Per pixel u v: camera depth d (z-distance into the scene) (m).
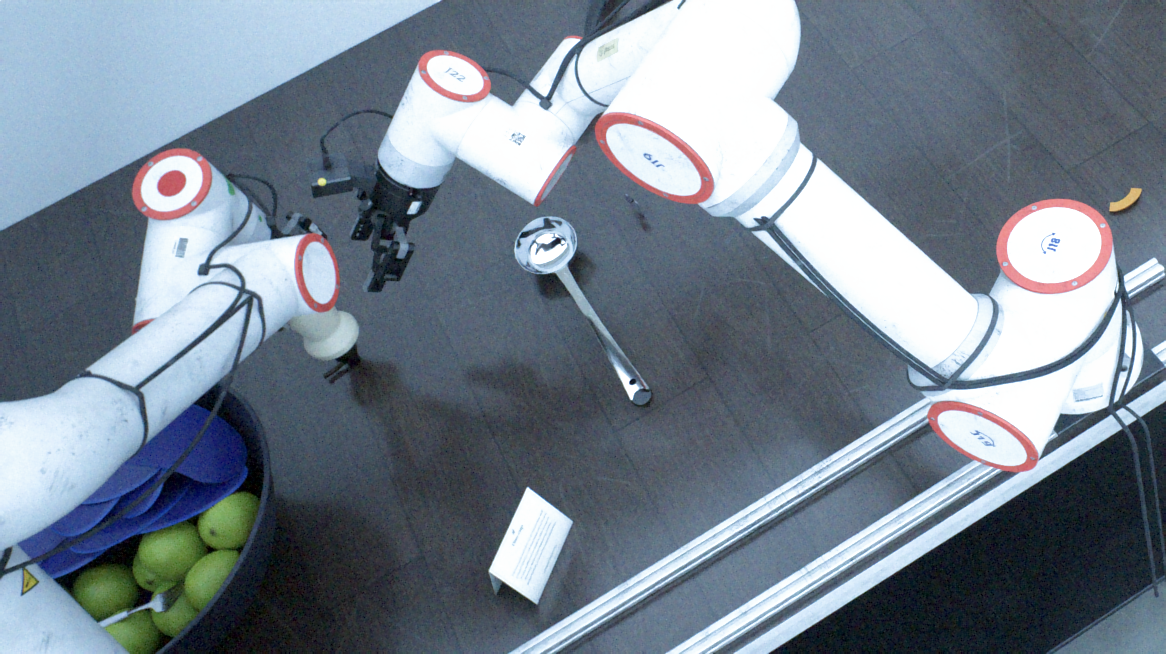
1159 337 1.715
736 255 1.907
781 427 1.739
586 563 1.680
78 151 2.181
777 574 1.627
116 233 2.150
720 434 1.749
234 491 1.694
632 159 1.339
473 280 1.966
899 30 2.094
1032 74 1.997
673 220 1.962
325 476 1.821
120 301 2.066
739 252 1.909
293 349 1.954
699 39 1.321
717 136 1.300
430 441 1.823
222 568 1.646
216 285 1.390
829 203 1.367
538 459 1.777
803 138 2.006
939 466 1.669
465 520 1.745
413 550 1.734
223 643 1.707
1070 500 2.289
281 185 2.144
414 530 1.750
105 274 2.104
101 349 2.019
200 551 1.676
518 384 1.849
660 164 1.322
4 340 2.064
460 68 1.655
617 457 1.757
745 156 1.317
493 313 1.926
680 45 1.320
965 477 1.633
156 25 2.119
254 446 1.737
